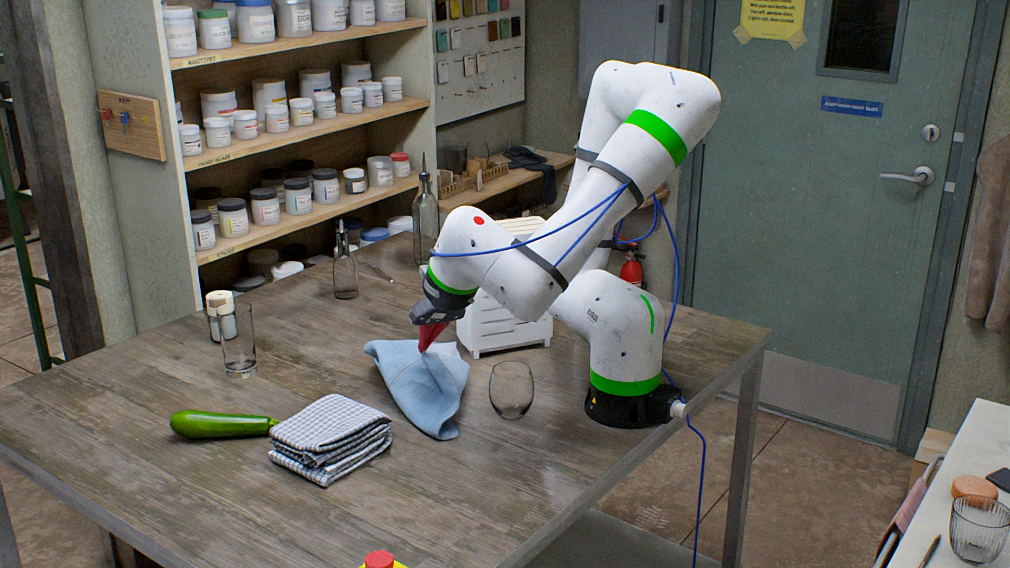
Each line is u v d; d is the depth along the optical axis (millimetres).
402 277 2514
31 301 3046
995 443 1800
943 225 3088
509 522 1553
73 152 2338
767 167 3378
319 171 2774
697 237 3627
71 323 2525
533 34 3754
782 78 3246
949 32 2906
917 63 2986
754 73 3296
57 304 2537
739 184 3459
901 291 3244
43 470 1692
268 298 2386
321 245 3099
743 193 3462
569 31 3657
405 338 2178
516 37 3678
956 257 3087
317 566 1453
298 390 1955
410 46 2938
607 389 1810
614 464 1708
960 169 2995
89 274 2433
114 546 2801
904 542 1530
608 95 1802
